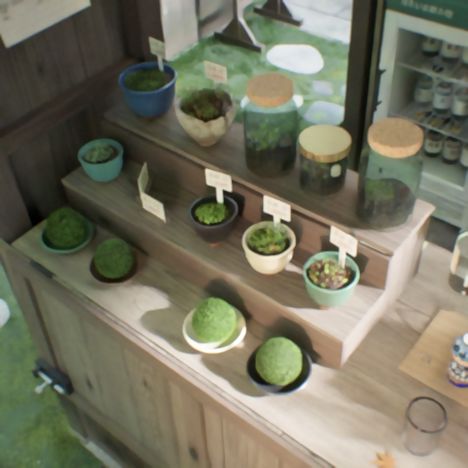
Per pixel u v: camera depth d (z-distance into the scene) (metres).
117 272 1.238
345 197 1.155
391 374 1.087
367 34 2.295
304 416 1.040
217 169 1.236
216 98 1.258
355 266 1.064
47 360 1.572
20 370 2.136
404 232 1.084
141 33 1.436
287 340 1.075
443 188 2.435
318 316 1.074
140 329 1.181
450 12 2.027
